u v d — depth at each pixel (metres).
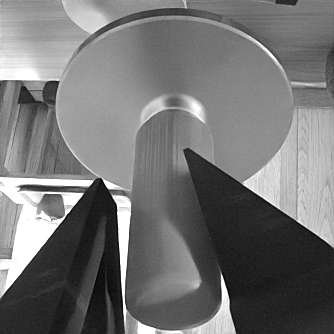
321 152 2.115
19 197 2.031
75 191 1.872
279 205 2.064
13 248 2.086
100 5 0.625
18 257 2.070
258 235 0.107
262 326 0.080
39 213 1.899
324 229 2.008
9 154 2.302
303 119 2.174
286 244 0.102
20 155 2.293
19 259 2.067
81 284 0.123
